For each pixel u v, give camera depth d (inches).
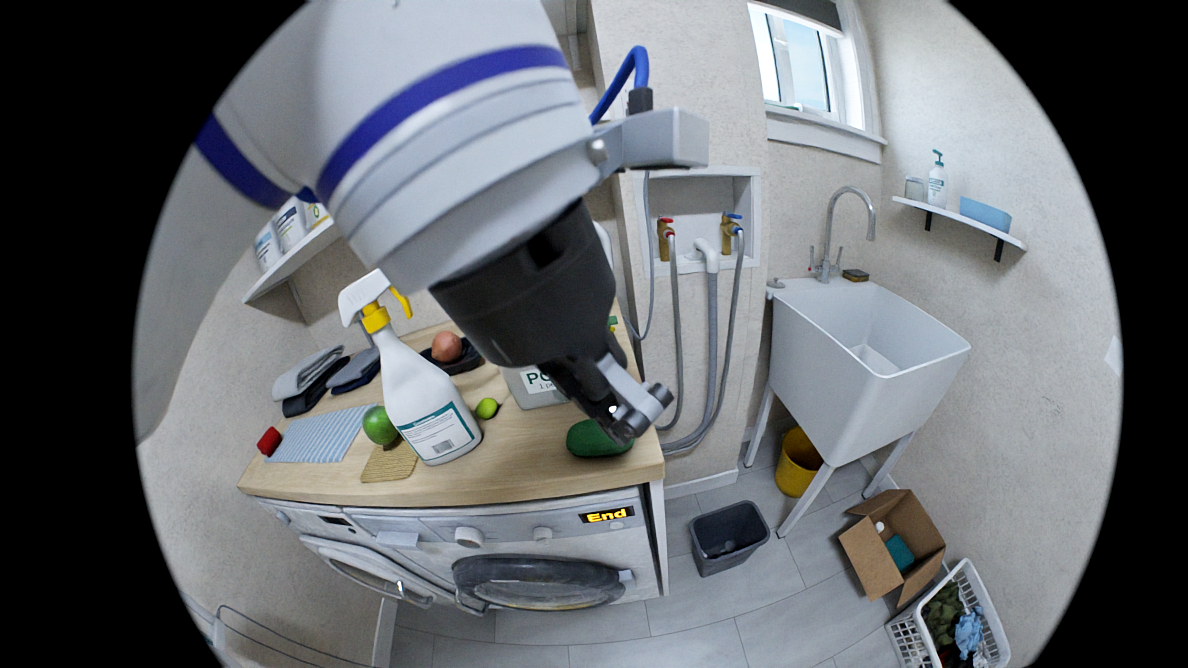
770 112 21.62
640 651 28.54
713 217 26.27
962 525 20.04
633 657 27.90
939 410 26.74
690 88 15.67
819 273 33.43
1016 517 10.69
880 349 34.58
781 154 25.86
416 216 2.02
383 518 14.81
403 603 32.53
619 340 22.07
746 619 29.80
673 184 23.94
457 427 13.38
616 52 13.26
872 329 35.66
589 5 10.47
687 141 3.57
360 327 30.92
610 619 32.86
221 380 11.40
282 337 22.66
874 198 28.87
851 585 28.74
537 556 20.33
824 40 15.72
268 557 12.59
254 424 16.46
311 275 24.15
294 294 24.15
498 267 3.15
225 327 11.89
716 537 38.25
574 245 3.66
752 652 25.64
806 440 45.70
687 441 35.88
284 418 21.02
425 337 30.18
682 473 45.02
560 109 2.20
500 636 30.40
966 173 12.47
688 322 29.14
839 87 20.72
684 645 28.48
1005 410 14.93
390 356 10.34
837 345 22.02
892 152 22.29
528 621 32.74
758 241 24.47
